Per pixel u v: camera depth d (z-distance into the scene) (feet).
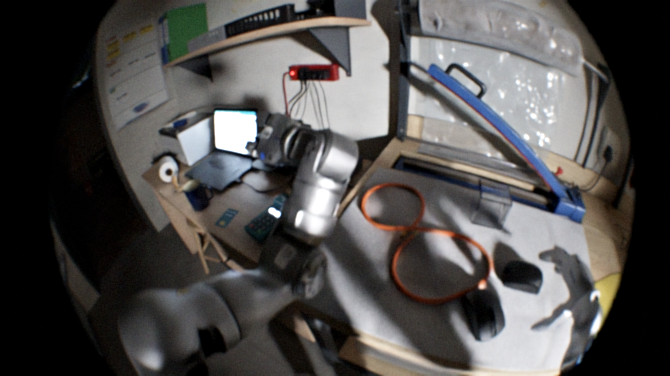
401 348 0.958
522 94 1.811
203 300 0.500
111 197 7.271
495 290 1.113
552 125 1.756
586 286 0.474
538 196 1.732
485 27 1.249
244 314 0.563
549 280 1.048
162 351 0.288
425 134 2.587
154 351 0.274
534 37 1.089
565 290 0.932
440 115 2.473
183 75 4.433
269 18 1.814
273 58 3.086
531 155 1.542
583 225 1.331
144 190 4.939
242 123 3.168
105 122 3.314
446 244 1.447
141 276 4.247
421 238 1.505
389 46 2.285
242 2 2.653
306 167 0.847
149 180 3.228
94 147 8.515
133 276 4.196
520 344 0.790
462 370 0.803
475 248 1.388
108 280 3.861
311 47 2.723
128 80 3.545
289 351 3.271
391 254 1.416
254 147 1.315
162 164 2.953
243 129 3.194
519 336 0.831
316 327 1.701
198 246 4.112
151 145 4.863
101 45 2.126
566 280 0.619
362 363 2.562
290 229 0.860
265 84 3.452
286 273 0.775
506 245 1.362
